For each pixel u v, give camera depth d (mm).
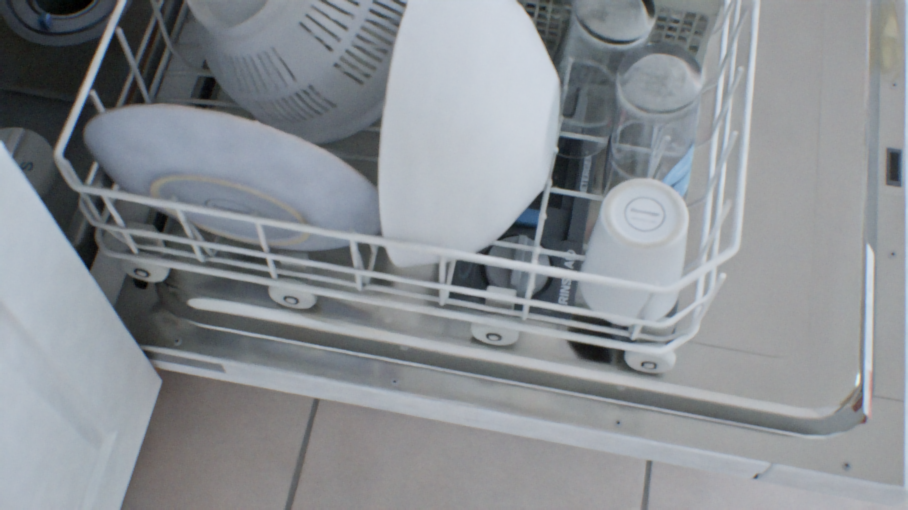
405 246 686
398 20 744
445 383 851
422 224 682
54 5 1066
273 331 858
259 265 812
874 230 920
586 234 882
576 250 868
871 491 836
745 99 744
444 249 685
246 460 1038
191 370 882
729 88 817
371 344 847
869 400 845
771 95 948
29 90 964
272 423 1055
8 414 631
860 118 937
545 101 696
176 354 857
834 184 907
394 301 781
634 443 841
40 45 987
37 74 972
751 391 823
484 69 657
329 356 858
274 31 735
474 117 654
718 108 864
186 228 737
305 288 784
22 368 642
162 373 1075
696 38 809
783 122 936
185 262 859
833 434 839
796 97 948
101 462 803
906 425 846
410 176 658
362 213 699
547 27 829
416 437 1052
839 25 982
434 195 666
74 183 700
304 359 857
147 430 1048
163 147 651
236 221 738
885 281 901
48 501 711
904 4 1033
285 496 1023
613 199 721
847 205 898
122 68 978
